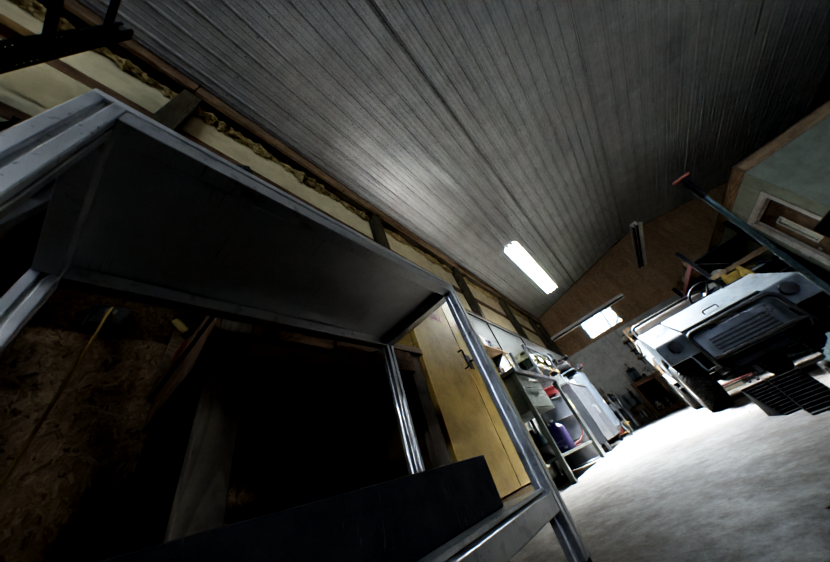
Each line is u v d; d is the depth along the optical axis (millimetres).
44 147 298
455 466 545
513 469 1581
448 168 4695
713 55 5022
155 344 1126
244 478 1059
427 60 3588
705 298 2710
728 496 596
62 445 804
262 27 2750
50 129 318
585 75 4843
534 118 4894
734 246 5614
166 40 2526
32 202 803
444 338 2029
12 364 832
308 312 895
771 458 702
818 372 1890
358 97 3481
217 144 2620
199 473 567
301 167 3475
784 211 4328
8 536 664
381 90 3546
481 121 4457
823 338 2079
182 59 2625
